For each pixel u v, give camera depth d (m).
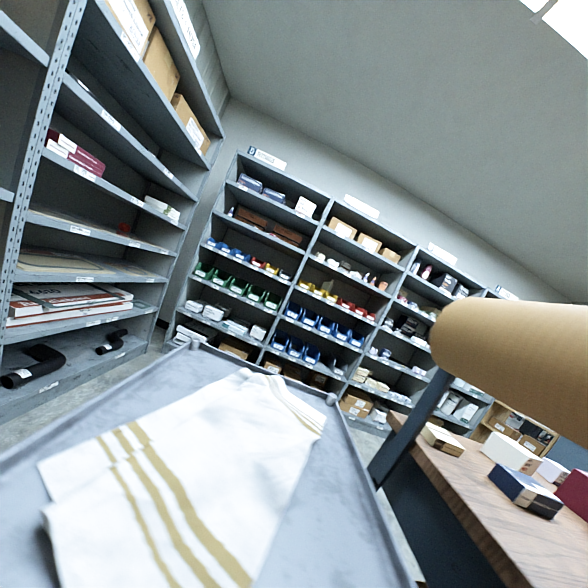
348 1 0.814
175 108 0.899
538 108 0.865
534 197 1.302
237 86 1.541
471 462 0.415
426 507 0.352
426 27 0.790
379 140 1.494
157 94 0.720
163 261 1.396
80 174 0.604
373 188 1.894
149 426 0.230
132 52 0.572
